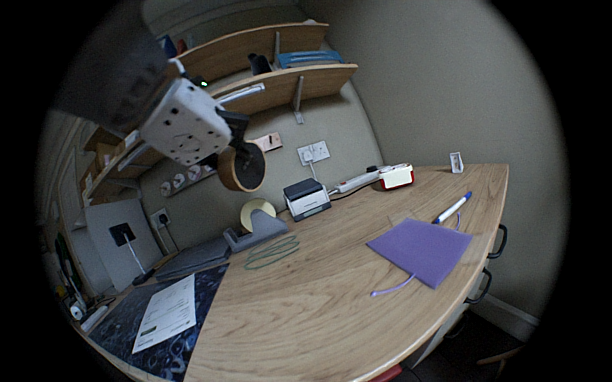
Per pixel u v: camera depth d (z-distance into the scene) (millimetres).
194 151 158
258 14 502
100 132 231
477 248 79
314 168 687
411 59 303
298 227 385
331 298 132
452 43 128
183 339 87
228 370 60
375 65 469
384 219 249
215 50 353
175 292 199
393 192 355
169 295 188
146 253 418
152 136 104
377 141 738
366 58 485
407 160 587
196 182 581
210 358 70
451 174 275
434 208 196
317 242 270
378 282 127
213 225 615
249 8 468
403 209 249
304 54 424
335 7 366
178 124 109
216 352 79
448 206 176
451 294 65
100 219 209
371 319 89
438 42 167
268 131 629
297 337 95
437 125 363
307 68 394
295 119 647
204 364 61
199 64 380
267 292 173
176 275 285
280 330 107
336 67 413
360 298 118
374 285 126
